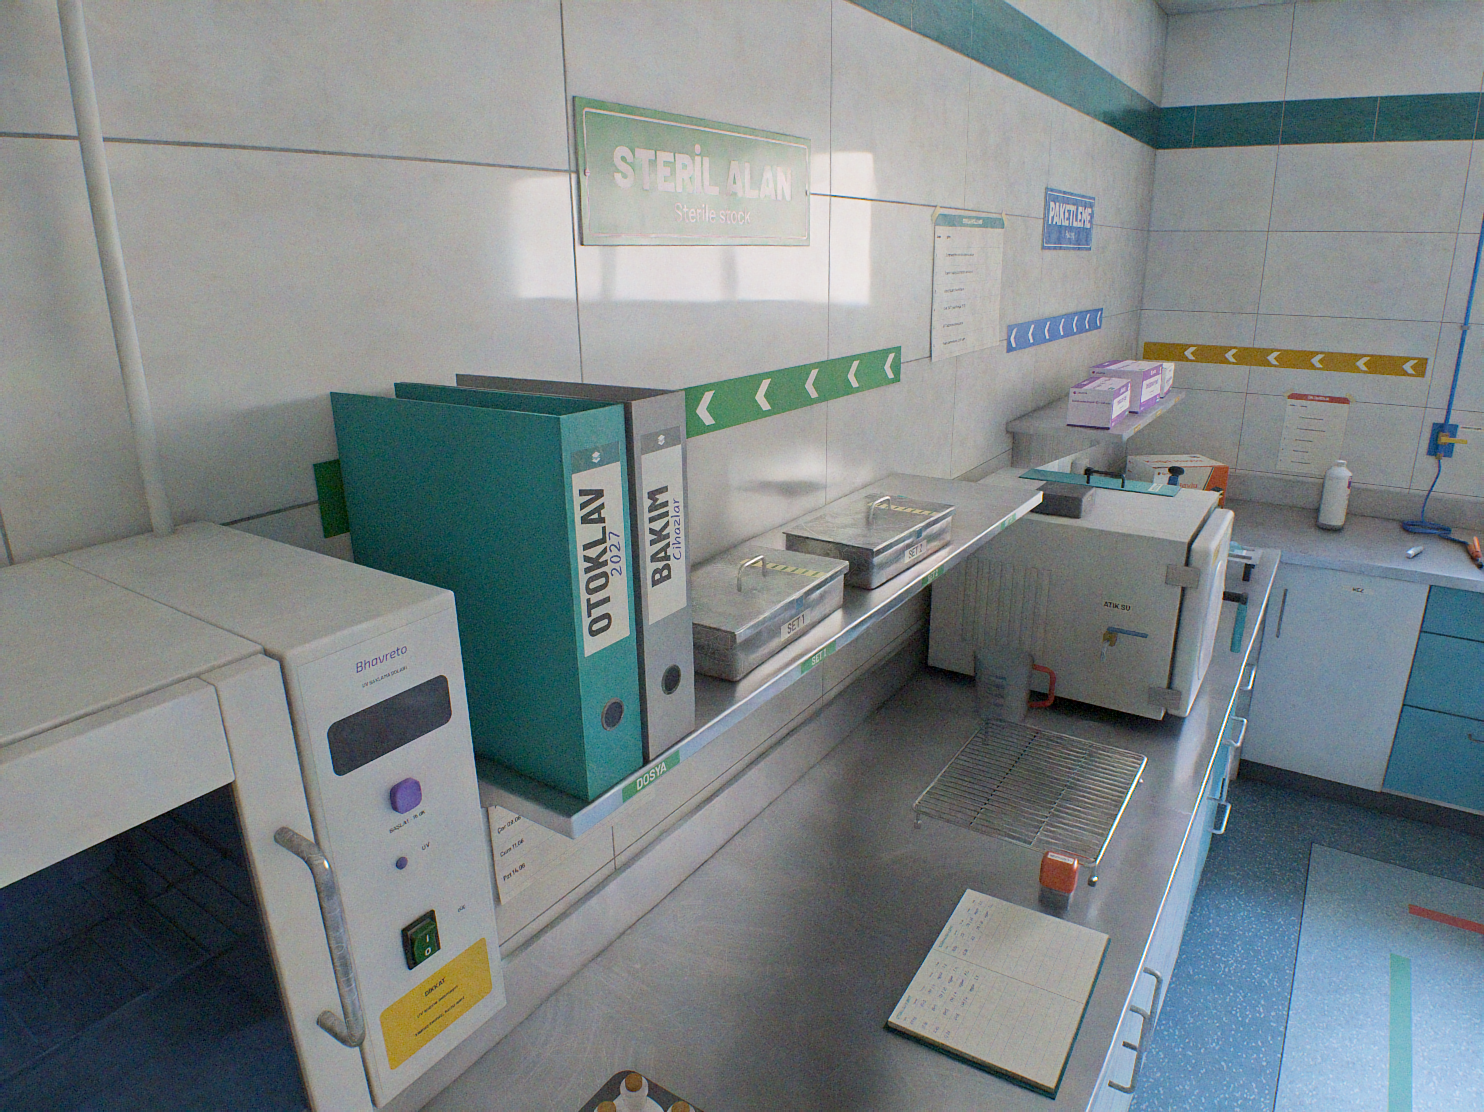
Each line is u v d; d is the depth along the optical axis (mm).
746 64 1245
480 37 884
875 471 1799
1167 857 1462
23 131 590
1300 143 3169
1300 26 3070
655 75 1099
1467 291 3012
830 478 1647
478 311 942
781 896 1393
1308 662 3037
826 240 1500
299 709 493
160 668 462
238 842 488
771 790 1624
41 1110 553
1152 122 3321
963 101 1868
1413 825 2998
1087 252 2834
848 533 1266
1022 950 1257
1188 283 3500
